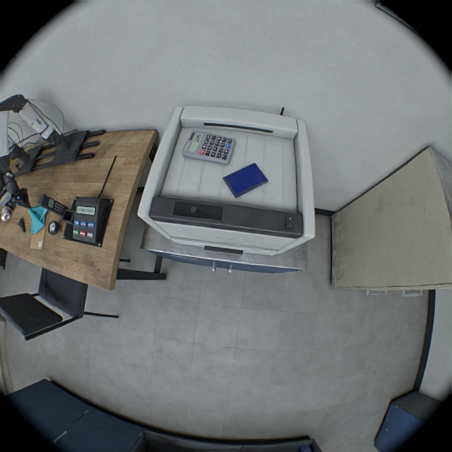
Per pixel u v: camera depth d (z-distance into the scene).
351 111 0.484
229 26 0.296
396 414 0.739
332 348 1.144
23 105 0.318
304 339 1.170
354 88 0.393
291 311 1.227
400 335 1.136
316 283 1.281
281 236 0.448
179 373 1.090
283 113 0.582
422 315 1.173
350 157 0.719
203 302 1.237
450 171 0.409
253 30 0.301
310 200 0.446
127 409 0.962
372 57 0.268
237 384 1.077
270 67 0.410
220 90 0.522
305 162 0.476
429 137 0.412
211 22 0.286
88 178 0.644
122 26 0.263
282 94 0.501
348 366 1.093
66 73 0.365
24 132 0.604
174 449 0.798
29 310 0.533
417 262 0.522
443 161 0.419
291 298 1.252
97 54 0.334
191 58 0.402
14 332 1.016
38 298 1.159
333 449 0.820
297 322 1.206
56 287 0.773
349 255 1.072
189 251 0.707
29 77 0.304
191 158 0.516
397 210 0.674
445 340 0.816
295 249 0.717
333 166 0.818
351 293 1.258
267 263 0.701
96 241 0.558
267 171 0.509
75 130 0.690
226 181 0.487
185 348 1.146
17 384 0.814
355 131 0.565
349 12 0.175
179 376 1.083
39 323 0.501
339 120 0.542
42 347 1.030
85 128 0.688
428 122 0.358
